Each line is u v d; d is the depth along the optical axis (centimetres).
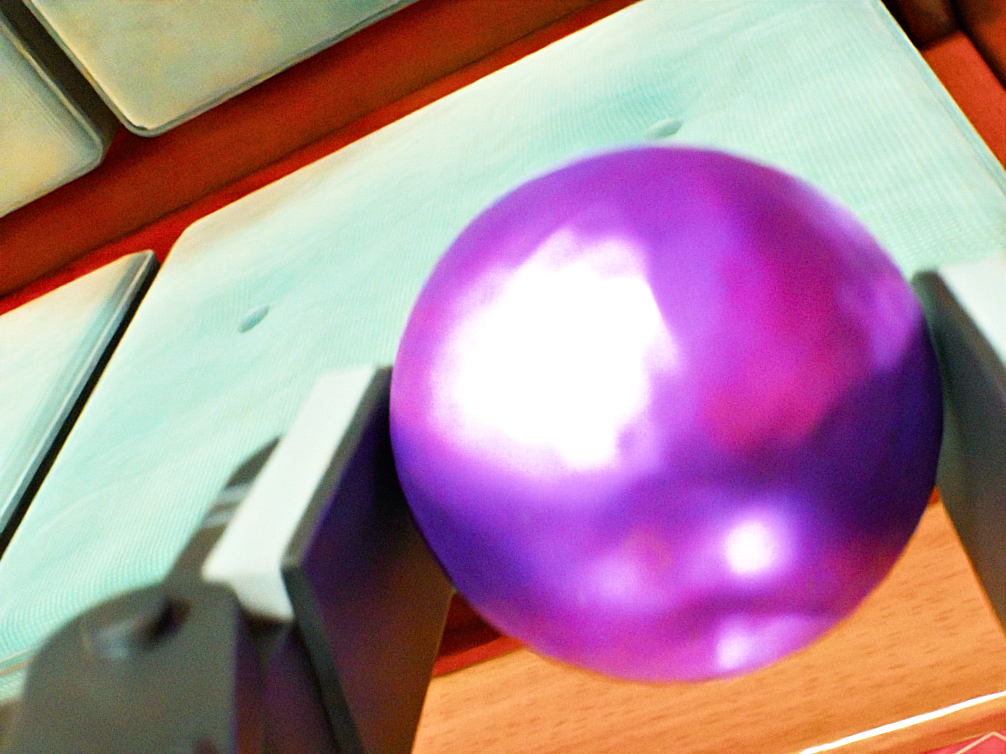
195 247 79.2
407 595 9.9
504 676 45.0
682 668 9.0
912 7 59.4
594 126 62.4
